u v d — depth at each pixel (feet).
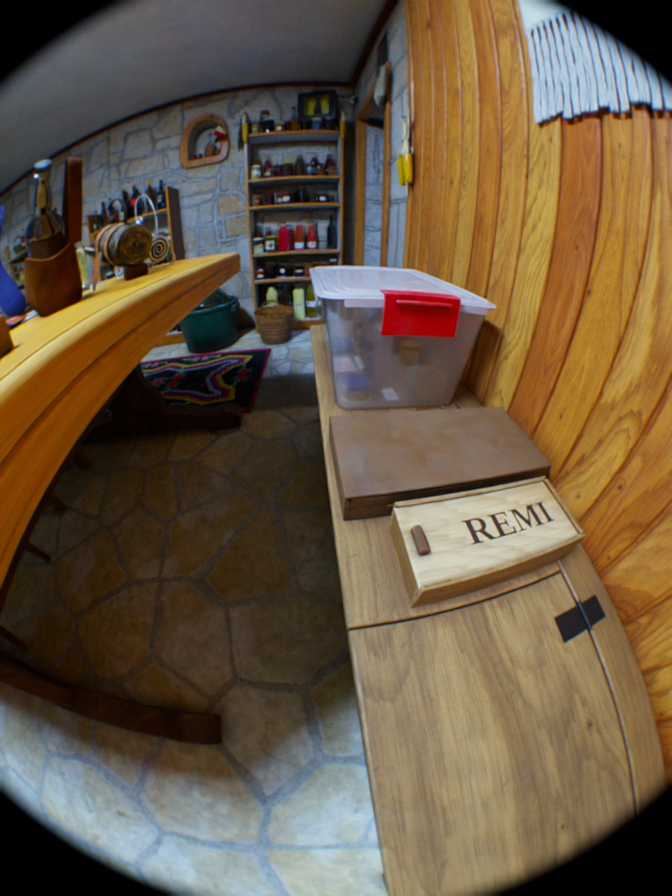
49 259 0.846
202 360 6.320
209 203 5.752
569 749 0.368
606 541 0.939
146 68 1.605
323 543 2.803
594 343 0.989
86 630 1.732
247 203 5.434
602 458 1.006
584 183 0.689
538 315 1.377
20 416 0.332
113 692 1.350
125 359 0.764
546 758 0.378
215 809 0.737
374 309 7.582
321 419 1.942
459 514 1.106
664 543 0.599
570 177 0.749
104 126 3.111
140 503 3.079
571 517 1.018
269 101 4.007
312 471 3.596
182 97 3.298
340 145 4.737
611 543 0.905
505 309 1.666
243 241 6.631
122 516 2.894
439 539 1.019
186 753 1.104
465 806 0.318
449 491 1.276
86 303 0.969
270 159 5.217
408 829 0.281
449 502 1.158
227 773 1.035
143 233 1.462
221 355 6.496
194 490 3.299
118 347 0.720
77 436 0.532
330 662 1.879
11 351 0.510
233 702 1.545
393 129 2.761
